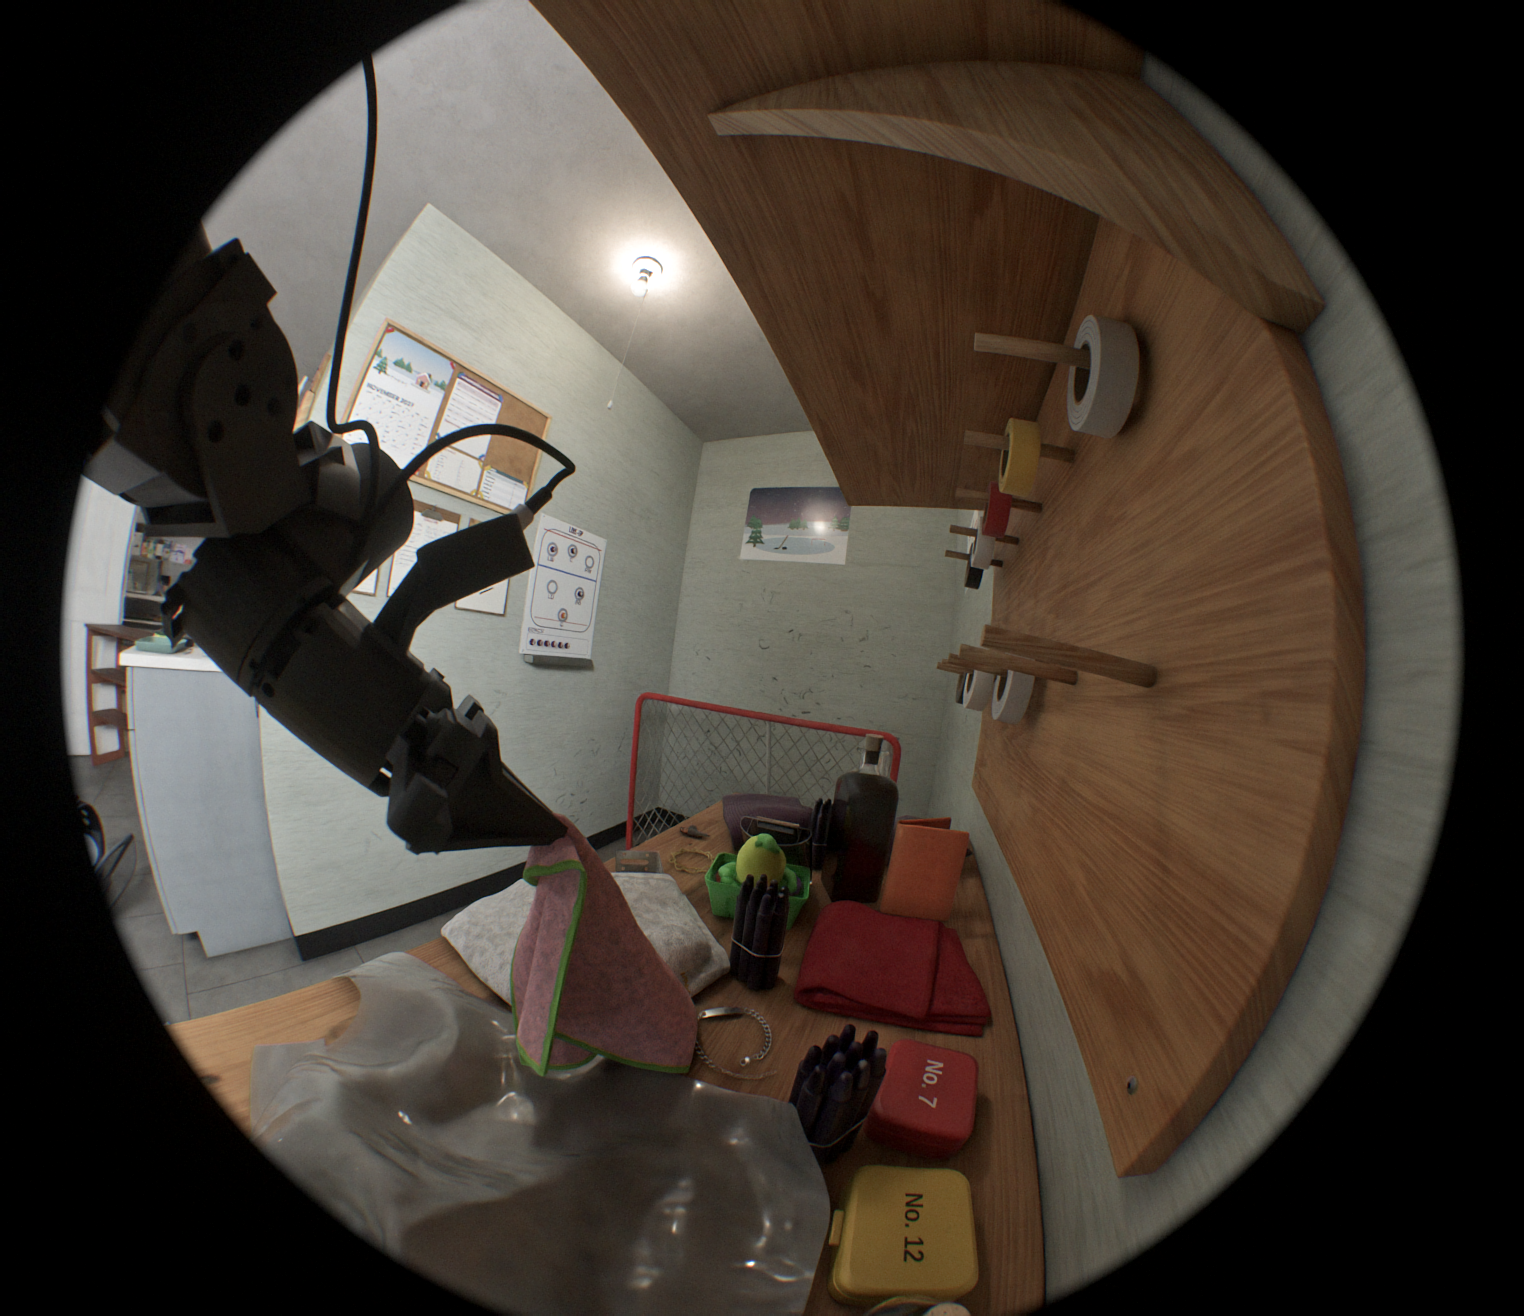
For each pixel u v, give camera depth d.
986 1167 0.108
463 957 0.233
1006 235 0.185
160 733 0.335
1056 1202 0.066
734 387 1.864
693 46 0.080
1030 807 0.329
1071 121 0.055
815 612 2.137
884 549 2.017
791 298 0.302
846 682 2.051
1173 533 0.137
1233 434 0.083
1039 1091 0.150
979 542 0.487
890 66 0.085
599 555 1.781
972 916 0.412
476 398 1.070
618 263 1.069
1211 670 0.108
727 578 2.347
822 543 2.142
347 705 0.100
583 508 1.660
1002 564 0.602
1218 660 0.104
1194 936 0.081
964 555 0.626
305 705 0.089
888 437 0.525
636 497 1.979
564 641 1.644
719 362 1.669
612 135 0.565
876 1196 0.091
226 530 0.053
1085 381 0.186
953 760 1.185
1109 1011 0.111
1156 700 0.150
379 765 0.109
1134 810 0.153
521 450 1.299
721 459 2.425
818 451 2.185
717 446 2.444
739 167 0.172
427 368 0.874
